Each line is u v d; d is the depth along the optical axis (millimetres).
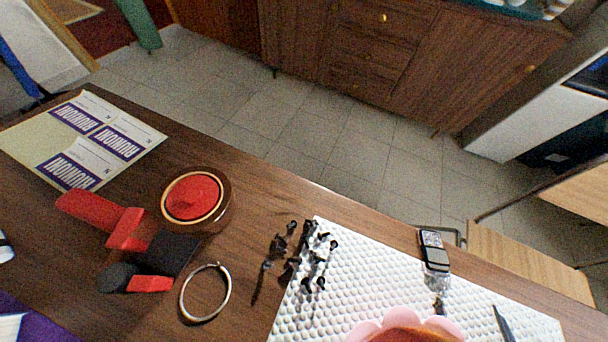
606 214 520
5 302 229
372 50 1161
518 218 1252
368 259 300
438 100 1229
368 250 307
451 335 218
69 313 231
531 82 1151
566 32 846
